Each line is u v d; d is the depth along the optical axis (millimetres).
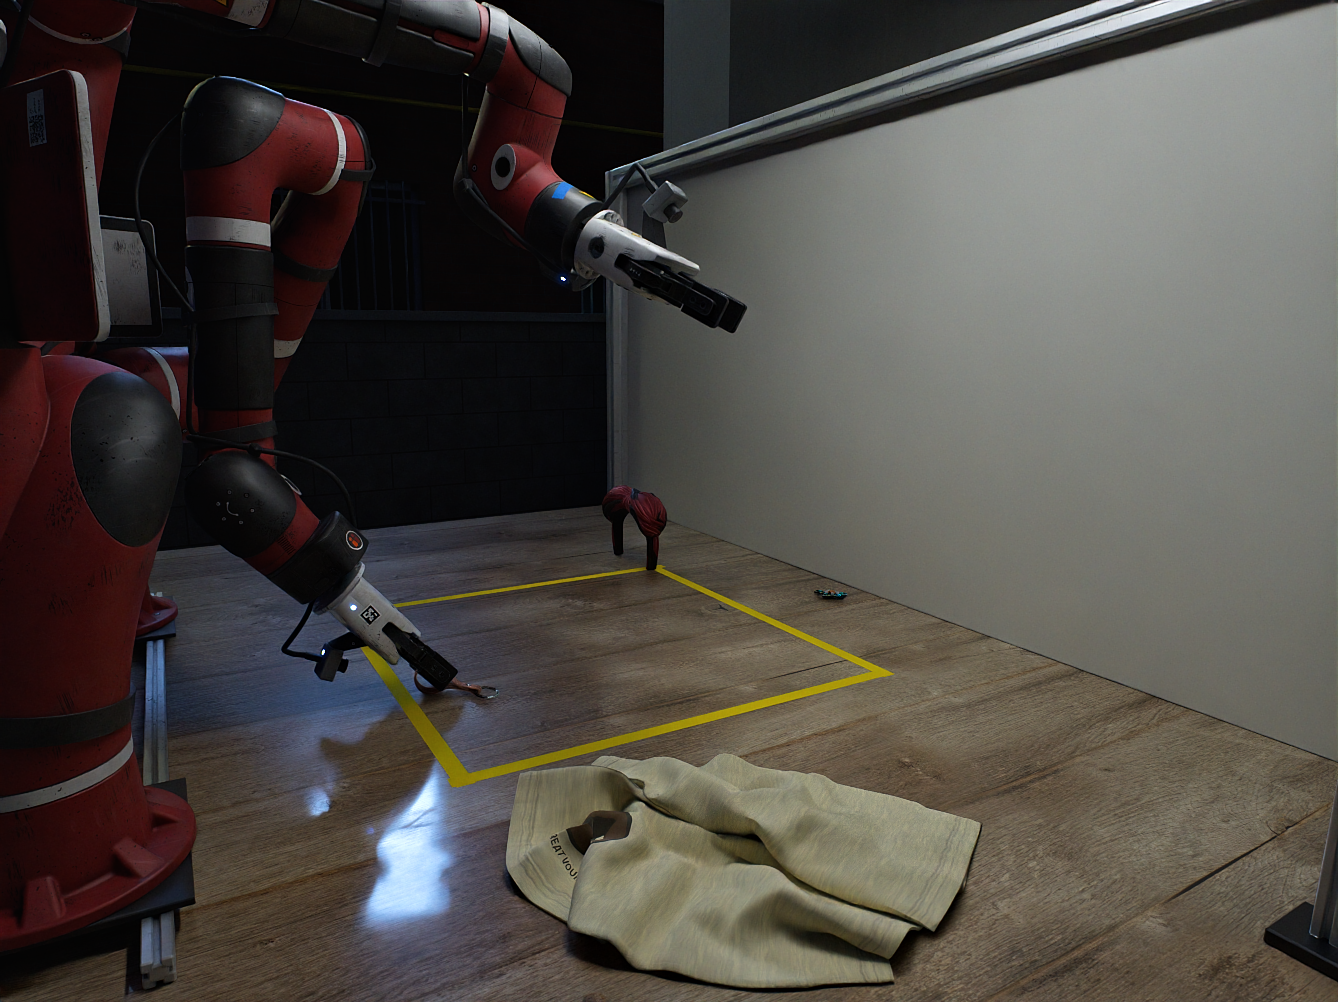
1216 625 965
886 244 1348
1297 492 881
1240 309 913
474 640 1221
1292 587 893
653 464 2059
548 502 4968
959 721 969
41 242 535
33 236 538
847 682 1078
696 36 2056
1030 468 1159
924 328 1298
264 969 581
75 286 527
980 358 1214
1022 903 654
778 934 609
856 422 1444
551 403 4876
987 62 1111
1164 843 731
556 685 1066
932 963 591
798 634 1252
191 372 954
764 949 597
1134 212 1003
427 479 4593
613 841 670
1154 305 993
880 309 1373
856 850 677
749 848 695
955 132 1214
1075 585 1116
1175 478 991
